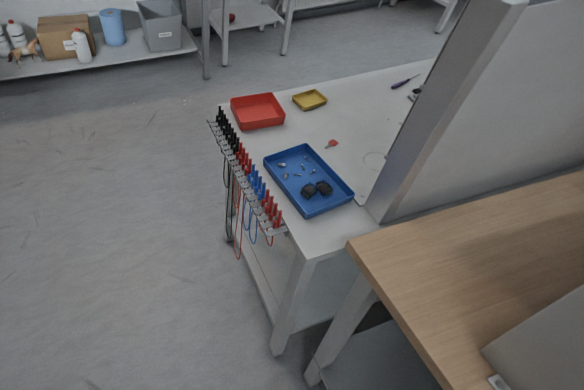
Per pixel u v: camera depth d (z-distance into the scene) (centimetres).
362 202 92.3
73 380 134.7
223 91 262.6
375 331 126.9
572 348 50.3
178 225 180.1
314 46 311.1
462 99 63.0
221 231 178.1
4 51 252.1
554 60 64.3
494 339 65.8
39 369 137.1
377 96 125.6
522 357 57.1
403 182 77.2
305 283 99.4
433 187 83.9
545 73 66.2
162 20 249.4
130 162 210.3
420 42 316.2
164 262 166.1
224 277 161.5
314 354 121.0
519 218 83.7
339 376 117.4
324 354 112.9
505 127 75.2
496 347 60.8
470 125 70.2
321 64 290.7
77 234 176.1
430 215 83.4
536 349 54.8
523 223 82.8
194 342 143.2
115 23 258.8
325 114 118.3
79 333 145.3
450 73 61.5
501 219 83.3
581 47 64.2
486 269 74.8
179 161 211.5
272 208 89.4
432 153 72.8
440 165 77.5
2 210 185.8
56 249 170.5
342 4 354.7
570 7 56.0
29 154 213.8
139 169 206.5
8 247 171.3
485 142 76.9
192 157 214.0
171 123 235.9
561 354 51.8
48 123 233.7
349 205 92.2
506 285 72.6
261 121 110.3
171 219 182.6
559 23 57.7
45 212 185.0
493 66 59.6
